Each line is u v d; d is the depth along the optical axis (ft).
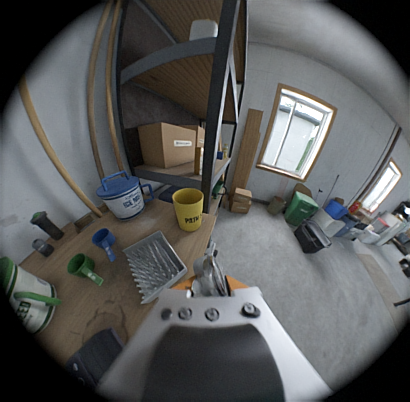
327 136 2.952
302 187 5.093
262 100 3.232
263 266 2.885
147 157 1.303
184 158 1.674
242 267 2.845
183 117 2.026
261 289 2.210
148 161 1.346
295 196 4.807
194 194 0.865
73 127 0.367
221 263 2.920
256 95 3.160
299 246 3.651
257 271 2.729
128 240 0.639
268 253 3.354
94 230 0.589
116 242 0.588
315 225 3.544
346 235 3.751
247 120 3.964
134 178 0.858
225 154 2.877
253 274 2.639
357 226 3.141
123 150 1.123
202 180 1.033
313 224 3.699
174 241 0.740
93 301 0.206
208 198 1.163
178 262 0.577
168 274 0.495
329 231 3.908
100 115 0.585
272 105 3.235
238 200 4.970
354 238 3.499
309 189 4.983
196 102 1.512
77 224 0.614
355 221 2.816
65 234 0.404
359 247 3.090
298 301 1.715
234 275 2.599
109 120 0.645
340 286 1.643
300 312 1.416
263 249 3.512
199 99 1.368
